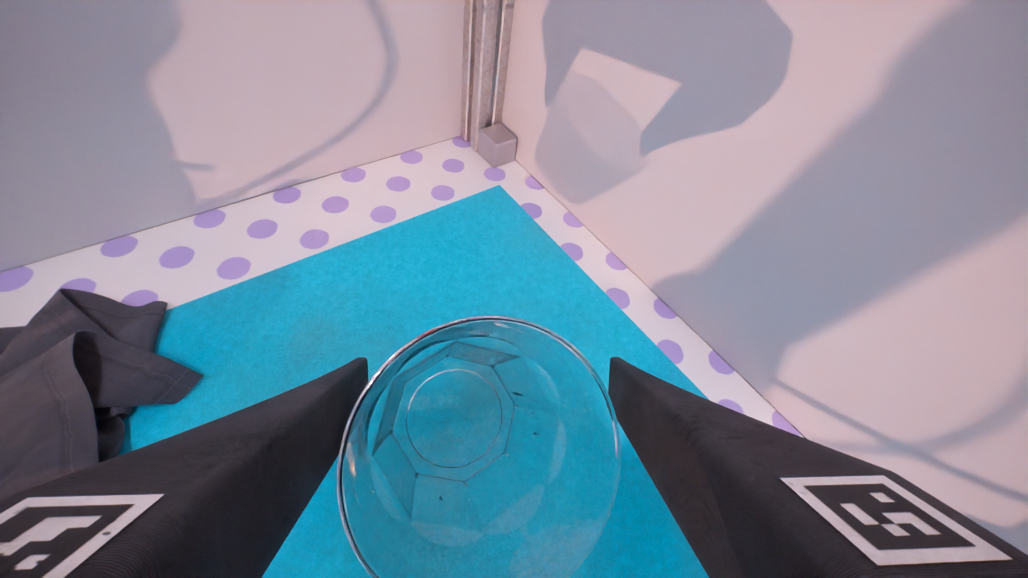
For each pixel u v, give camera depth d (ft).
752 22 0.724
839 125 0.688
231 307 0.960
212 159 1.046
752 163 0.823
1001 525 0.744
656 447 0.352
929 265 0.672
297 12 0.943
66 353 0.733
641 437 0.387
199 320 0.930
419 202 1.263
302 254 1.090
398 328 0.990
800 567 0.188
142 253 1.023
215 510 0.214
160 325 0.893
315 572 0.702
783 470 0.238
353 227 1.168
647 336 1.081
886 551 0.178
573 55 1.061
